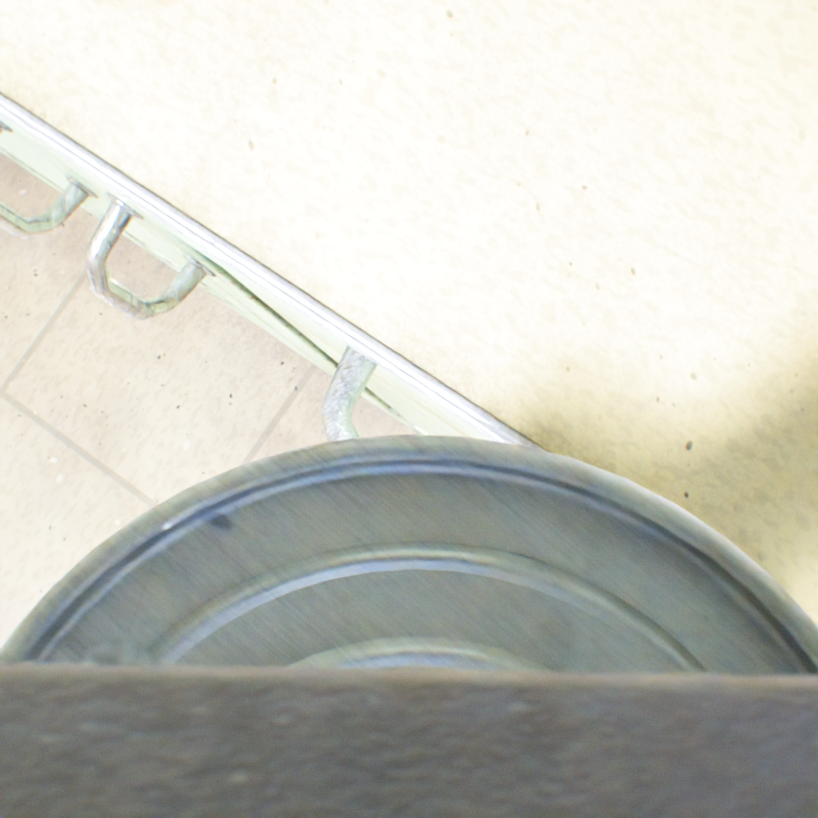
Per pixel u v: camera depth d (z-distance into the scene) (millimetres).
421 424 957
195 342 1324
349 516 116
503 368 331
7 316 1368
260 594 116
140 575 116
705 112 332
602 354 327
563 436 325
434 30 350
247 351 1312
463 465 115
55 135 365
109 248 663
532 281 333
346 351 465
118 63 366
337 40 355
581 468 112
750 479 315
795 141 327
